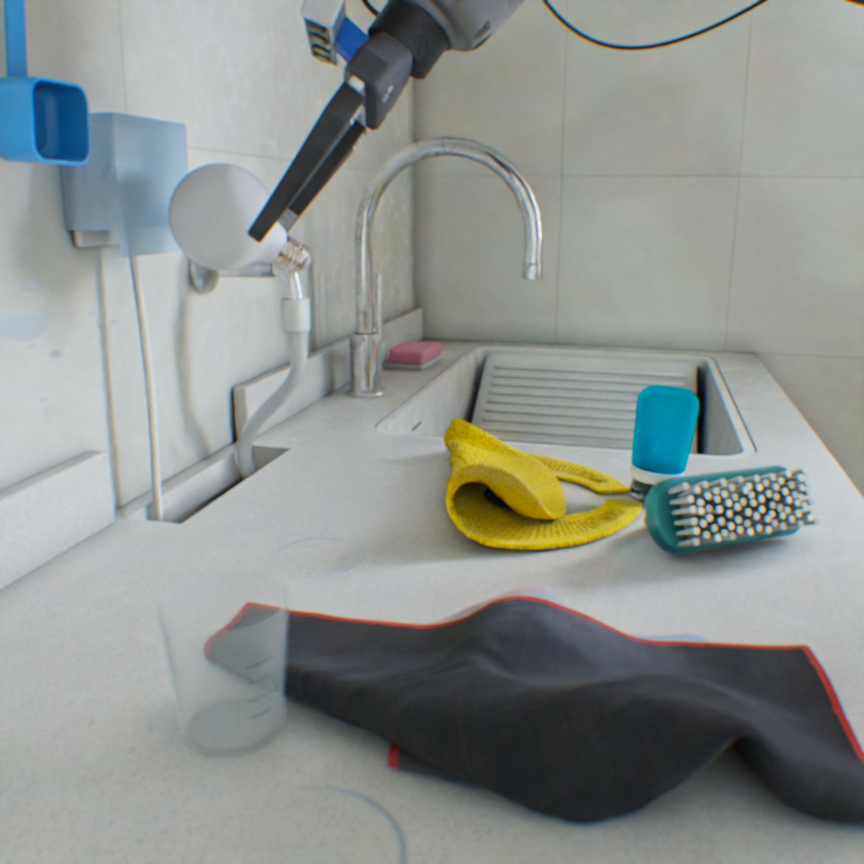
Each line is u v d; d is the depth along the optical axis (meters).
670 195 1.390
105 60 0.624
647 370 1.398
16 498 0.541
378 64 0.552
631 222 1.418
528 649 0.426
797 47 1.282
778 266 1.376
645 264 1.430
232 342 0.862
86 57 0.602
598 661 0.424
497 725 0.344
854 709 0.404
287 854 0.314
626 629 0.486
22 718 0.398
